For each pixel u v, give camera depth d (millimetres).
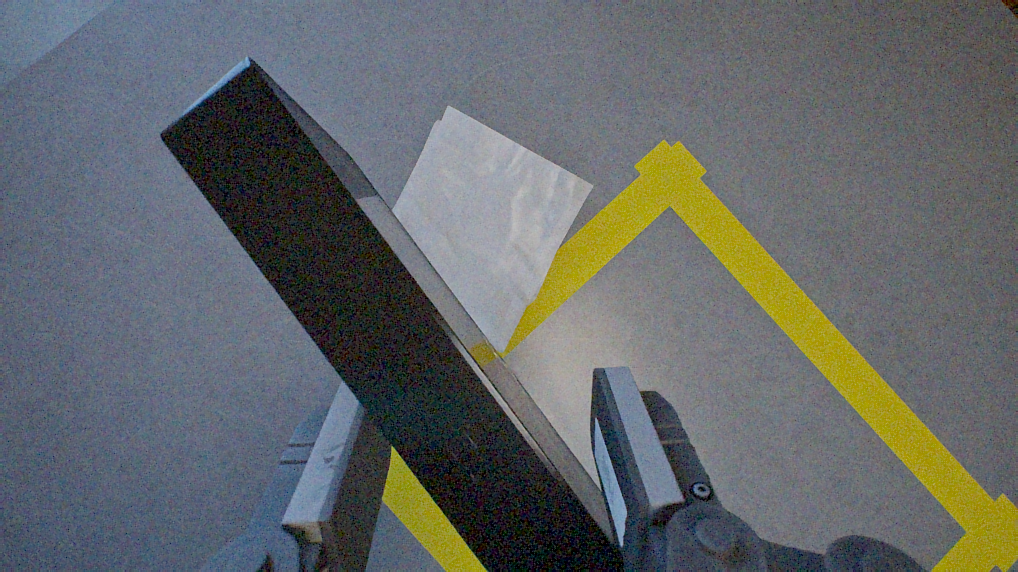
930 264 406
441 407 86
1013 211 413
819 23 415
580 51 402
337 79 390
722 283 396
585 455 381
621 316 390
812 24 414
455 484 87
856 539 67
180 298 373
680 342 391
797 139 407
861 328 400
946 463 396
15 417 361
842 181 407
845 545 67
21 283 367
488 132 374
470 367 86
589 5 405
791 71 411
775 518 386
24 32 1245
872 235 405
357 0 395
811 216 403
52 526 358
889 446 394
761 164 404
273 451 369
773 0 414
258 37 389
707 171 401
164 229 375
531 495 86
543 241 383
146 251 374
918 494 393
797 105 409
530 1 403
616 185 396
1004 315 407
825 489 389
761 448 389
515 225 382
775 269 399
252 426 370
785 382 393
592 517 86
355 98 390
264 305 376
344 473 81
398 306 86
